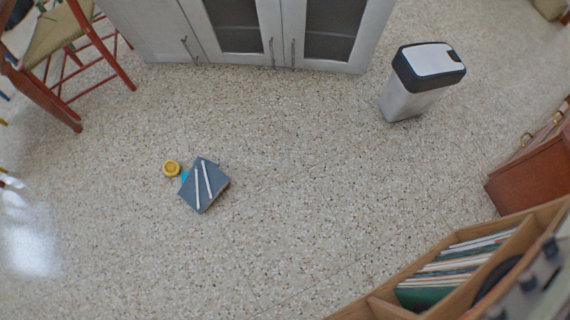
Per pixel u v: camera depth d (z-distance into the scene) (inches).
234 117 44.66
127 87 47.37
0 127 44.64
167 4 32.78
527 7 64.02
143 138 43.20
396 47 51.35
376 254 36.68
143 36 40.80
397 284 28.67
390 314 20.98
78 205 38.45
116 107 45.66
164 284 34.61
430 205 39.30
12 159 41.40
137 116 44.85
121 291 33.76
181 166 41.38
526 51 54.36
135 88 46.75
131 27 37.72
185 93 46.56
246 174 41.02
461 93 47.51
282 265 36.16
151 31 39.45
